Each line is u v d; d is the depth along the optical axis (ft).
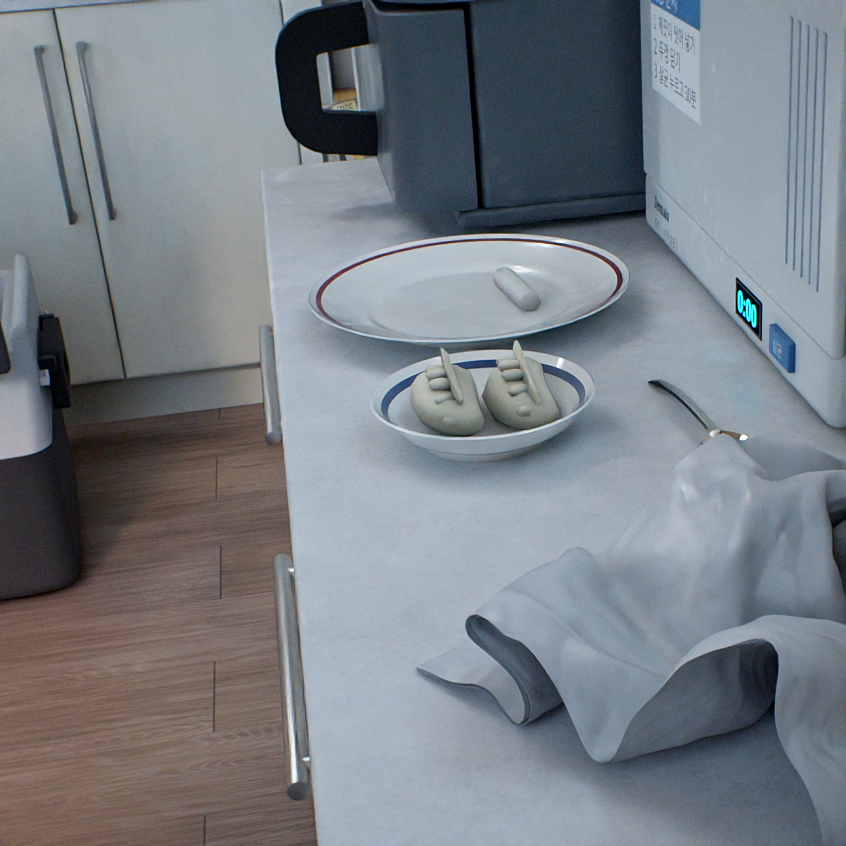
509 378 2.591
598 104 3.588
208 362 9.833
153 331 9.670
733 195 2.894
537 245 3.433
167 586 8.085
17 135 8.976
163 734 6.866
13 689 7.269
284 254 3.682
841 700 1.603
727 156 2.898
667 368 2.895
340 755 1.847
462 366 2.794
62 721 7.004
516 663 1.824
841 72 2.268
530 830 1.701
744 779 1.761
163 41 8.891
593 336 3.069
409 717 1.911
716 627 1.904
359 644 2.072
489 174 3.615
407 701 1.943
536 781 1.780
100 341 9.635
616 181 3.682
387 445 2.651
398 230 3.809
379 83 3.643
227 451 9.598
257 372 10.166
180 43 8.914
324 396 2.866
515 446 2.506
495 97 3.535
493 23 3.458
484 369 2.796
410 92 3.499
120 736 6.871
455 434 2.570
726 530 1.920
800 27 2.410
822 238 2.442
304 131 3.891
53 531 7.859
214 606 7.868
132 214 9.311
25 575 7.907
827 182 2.386
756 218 2.771
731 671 1.719
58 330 8.165
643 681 1.791
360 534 2.359
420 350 3.054
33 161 9.060
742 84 2.747
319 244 3.740
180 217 9.375
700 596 1.917
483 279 3.351
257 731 6.846
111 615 7.844
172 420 10.093
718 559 1.911
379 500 2.461
